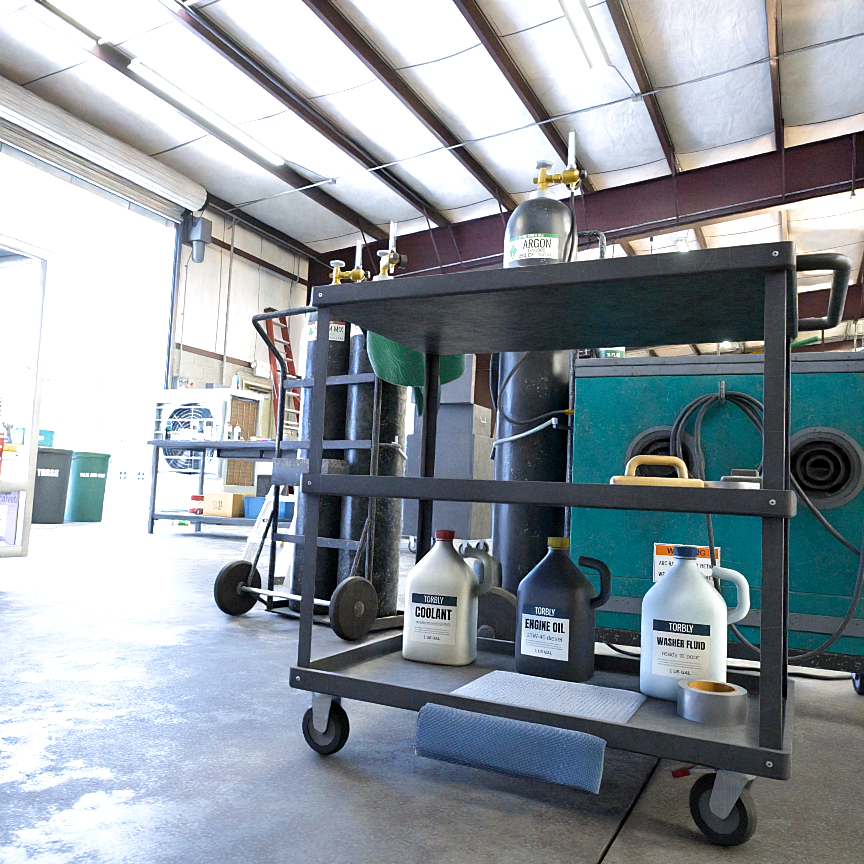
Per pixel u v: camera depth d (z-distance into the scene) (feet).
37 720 5.030
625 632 6.457
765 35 26.614
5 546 11.289
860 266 50.496
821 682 7.251
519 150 33.864
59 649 7.143
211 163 34.215
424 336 5.536
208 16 24.672
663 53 27.370
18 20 24.366
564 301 4.386
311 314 9.799
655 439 6.487
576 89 29.343
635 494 3.797
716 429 6.316
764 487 3.578
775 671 3.489
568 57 27.348
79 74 27.318
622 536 6.540
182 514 23.569
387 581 9.008
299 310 8.913
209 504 23.523
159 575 13.195
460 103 30.109
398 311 4.813
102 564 14.498
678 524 6.368
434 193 38.152
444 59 27.225
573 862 3.398
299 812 3.789
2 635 7.648
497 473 7.594
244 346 40.496
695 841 3.670
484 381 66.591
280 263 43.127
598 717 4.132
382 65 27.273
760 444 6.173
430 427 6.190
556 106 30.641
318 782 4.189
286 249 43.760
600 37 25.058
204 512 23.591
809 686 7.061
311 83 28.412
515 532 7.325
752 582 6.107
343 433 9.650
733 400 6.172
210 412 33.743
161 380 34.826
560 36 26.133
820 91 30.138
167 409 32.175
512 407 7.469
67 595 10.458
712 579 6.221
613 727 3.744
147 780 4.105
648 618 4.785
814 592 5.927
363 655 5.357
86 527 25.393
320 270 44.673
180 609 9.733
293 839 3.494
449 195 38.364
